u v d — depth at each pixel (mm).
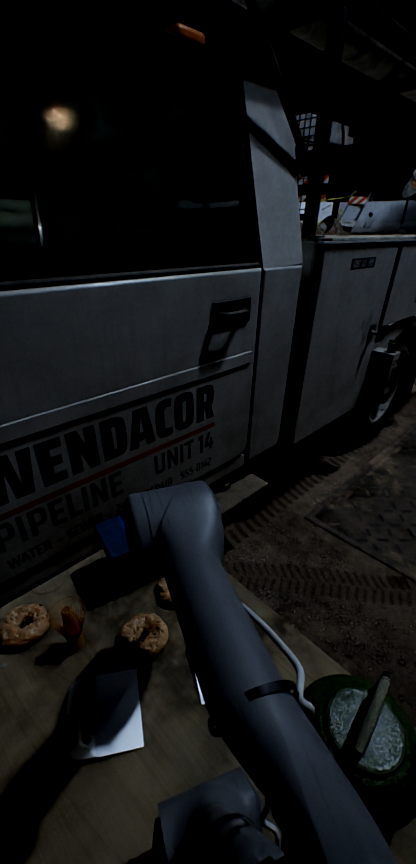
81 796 503
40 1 743
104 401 1035
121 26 846
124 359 1033
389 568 1846
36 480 992
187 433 1347
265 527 2090
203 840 305
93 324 928
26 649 677
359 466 2637
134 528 261
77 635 648
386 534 2045
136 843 465
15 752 544
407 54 1445
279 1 1252
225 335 1280
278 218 1294
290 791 139
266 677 167
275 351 1527
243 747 152
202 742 557
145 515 265
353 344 1943
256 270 1261
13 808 492
